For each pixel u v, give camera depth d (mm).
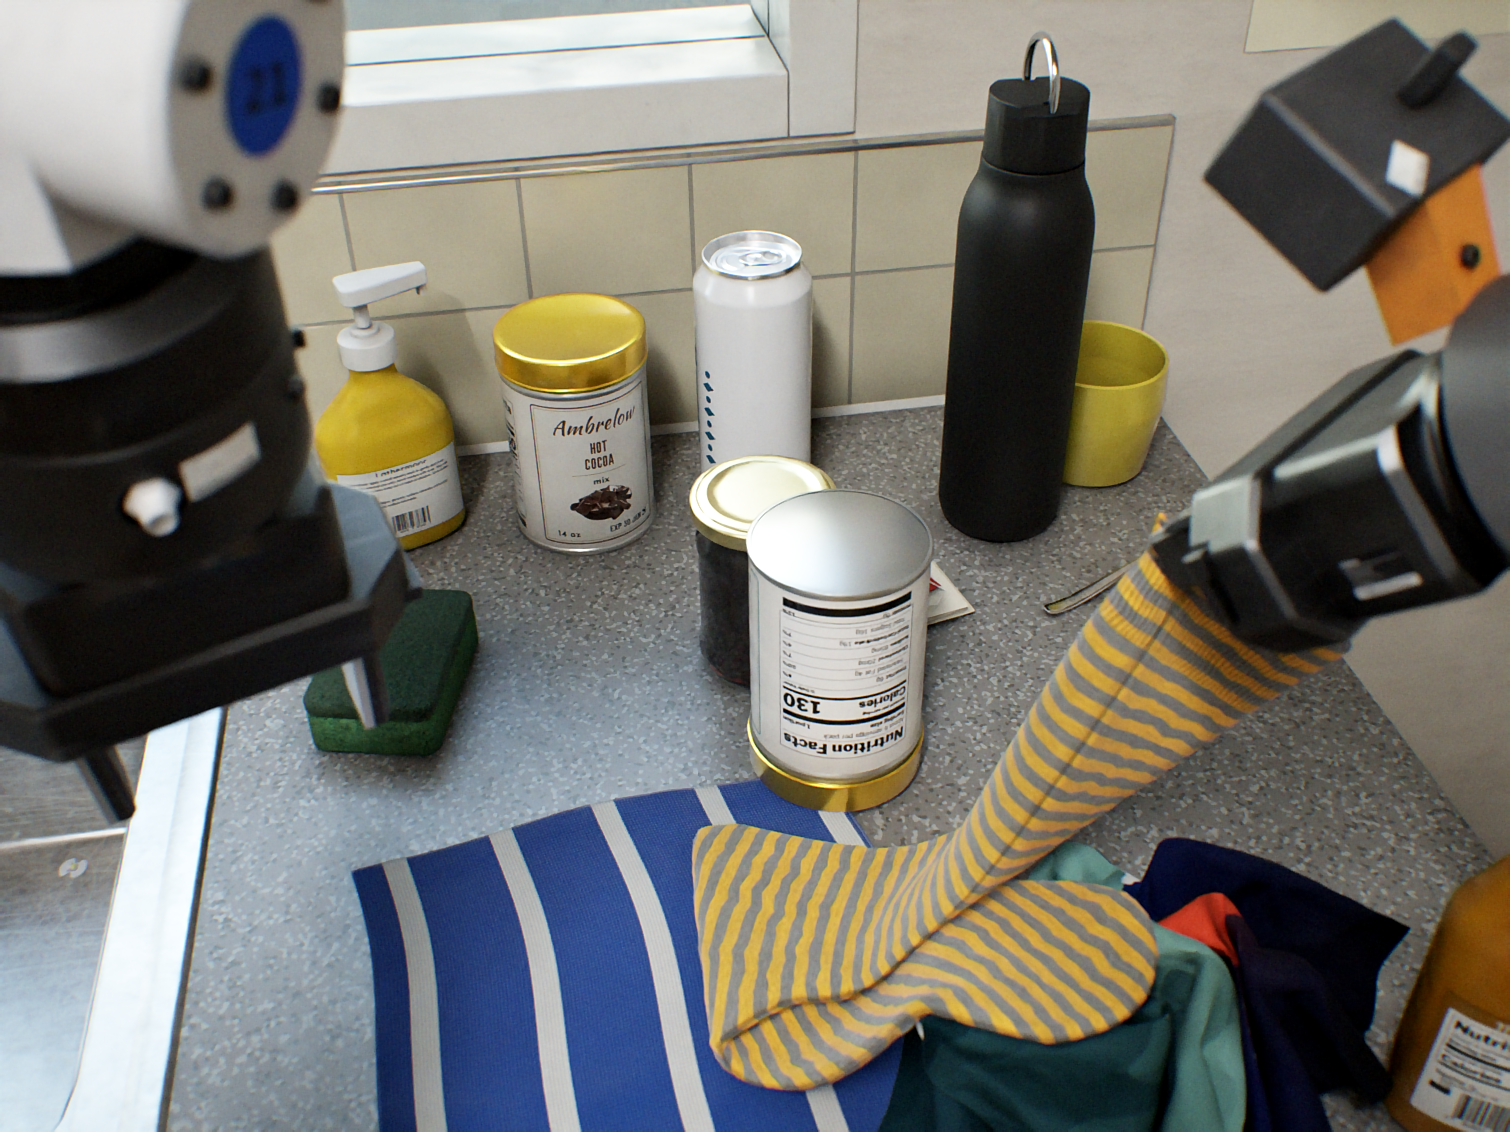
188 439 334
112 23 251
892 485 934
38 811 919
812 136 895
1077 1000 538
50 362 305
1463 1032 533
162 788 729
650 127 870
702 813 714
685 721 766
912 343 982
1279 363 1055
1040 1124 551
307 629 420
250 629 412
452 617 784
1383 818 708
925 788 727
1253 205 391
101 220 281
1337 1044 545
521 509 884
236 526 361
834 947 629
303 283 883
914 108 896
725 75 861
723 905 642
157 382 318
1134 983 542
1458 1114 554
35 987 845
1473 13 924
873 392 999
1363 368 476
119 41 251
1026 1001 537
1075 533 891
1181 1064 538
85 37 252
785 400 845
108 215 276
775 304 806
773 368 829
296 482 377
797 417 858
